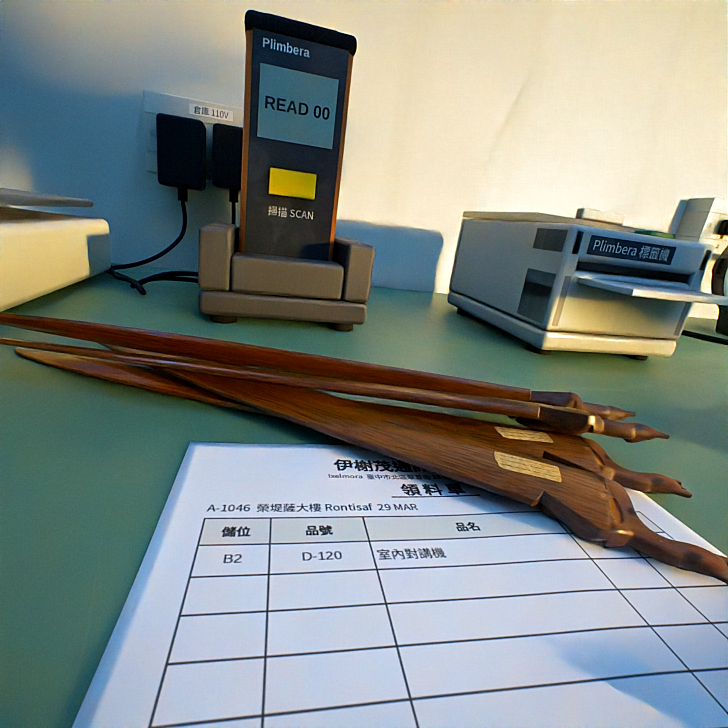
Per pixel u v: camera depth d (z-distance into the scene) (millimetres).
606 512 108
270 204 277
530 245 300
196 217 461
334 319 282
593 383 250
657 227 597
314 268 268
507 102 493
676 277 305
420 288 548
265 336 257
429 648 77
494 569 97
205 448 131
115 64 401
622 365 301
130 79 408
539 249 291
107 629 73
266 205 277
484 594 90
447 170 505
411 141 484
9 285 216
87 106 407
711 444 185
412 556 98
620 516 111
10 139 403
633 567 104
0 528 91
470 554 101
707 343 434
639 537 105
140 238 456
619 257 275
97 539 92
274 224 282
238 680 68
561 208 554
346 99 268
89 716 61
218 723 62
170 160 380
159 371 173
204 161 398
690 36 516
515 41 473
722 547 117
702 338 451
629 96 524
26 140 406
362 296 281
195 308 302
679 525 123
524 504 123
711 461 168
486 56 471
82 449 122
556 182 540
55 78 395
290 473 124
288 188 273
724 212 569
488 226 357
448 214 523
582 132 526
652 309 296
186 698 64
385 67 453
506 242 330
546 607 89
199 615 77
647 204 581
